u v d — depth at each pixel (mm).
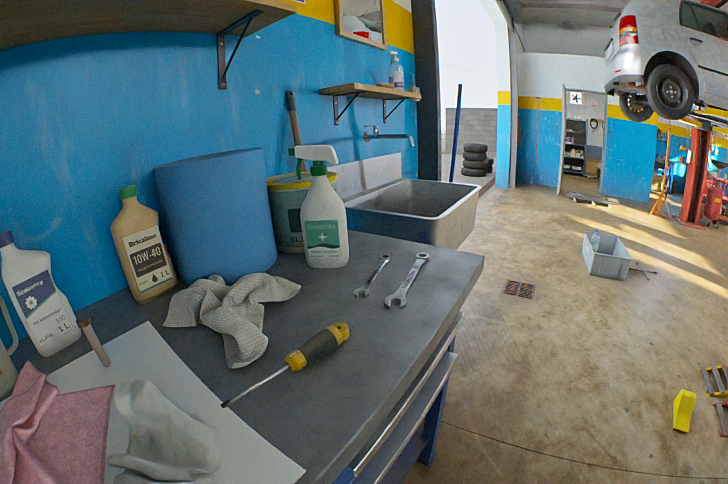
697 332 1196
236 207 546
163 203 518
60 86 351
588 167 6882
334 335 391
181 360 364
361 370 361
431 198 1534
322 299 524
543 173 5581
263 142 856
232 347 401
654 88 1791
